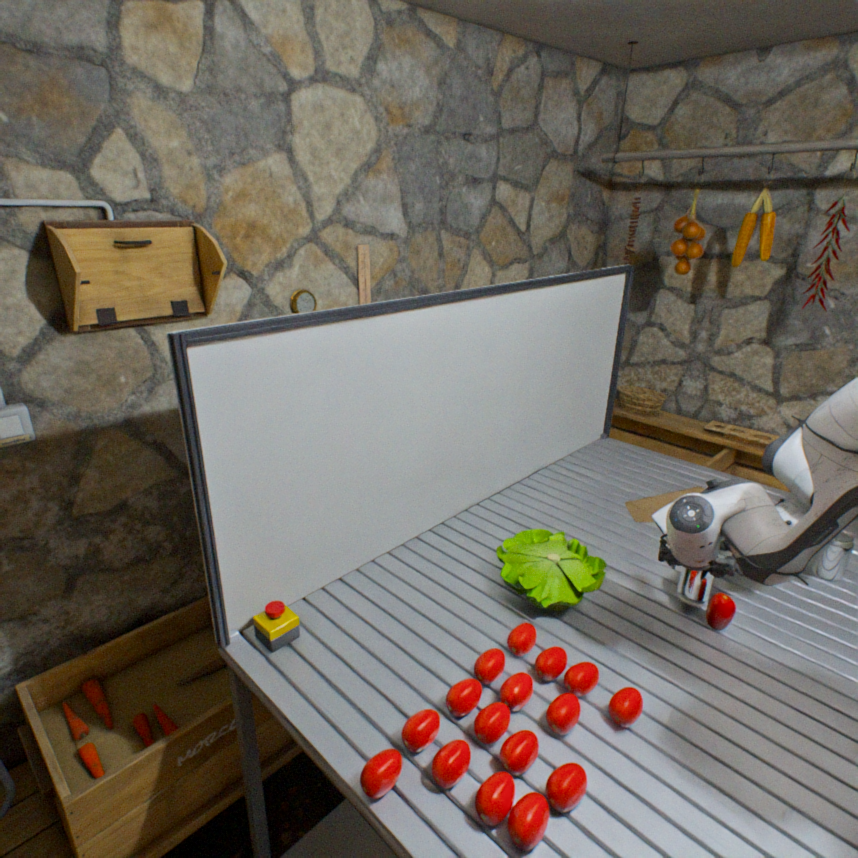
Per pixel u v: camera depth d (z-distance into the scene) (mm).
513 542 1428
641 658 1173
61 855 1314
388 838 855
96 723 1446
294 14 1490
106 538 1521
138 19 1265
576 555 1354
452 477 1621
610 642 1212
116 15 1239
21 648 1455
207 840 1727
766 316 2422
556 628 1248
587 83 2397
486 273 2288
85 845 1219
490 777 881
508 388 1699
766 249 1965
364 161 1756
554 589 1256
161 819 1338
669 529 1019
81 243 1271
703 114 2402
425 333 1381
